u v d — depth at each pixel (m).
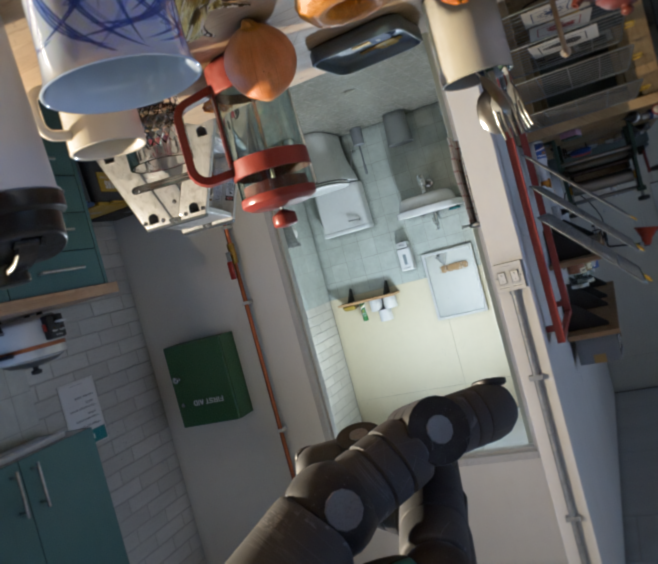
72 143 0.674
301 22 0.743
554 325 2.069
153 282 3.438
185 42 0.419
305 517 0.193
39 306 2.162
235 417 3.177
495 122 0.760
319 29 0.781
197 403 3.255
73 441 2.557
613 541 2.471
